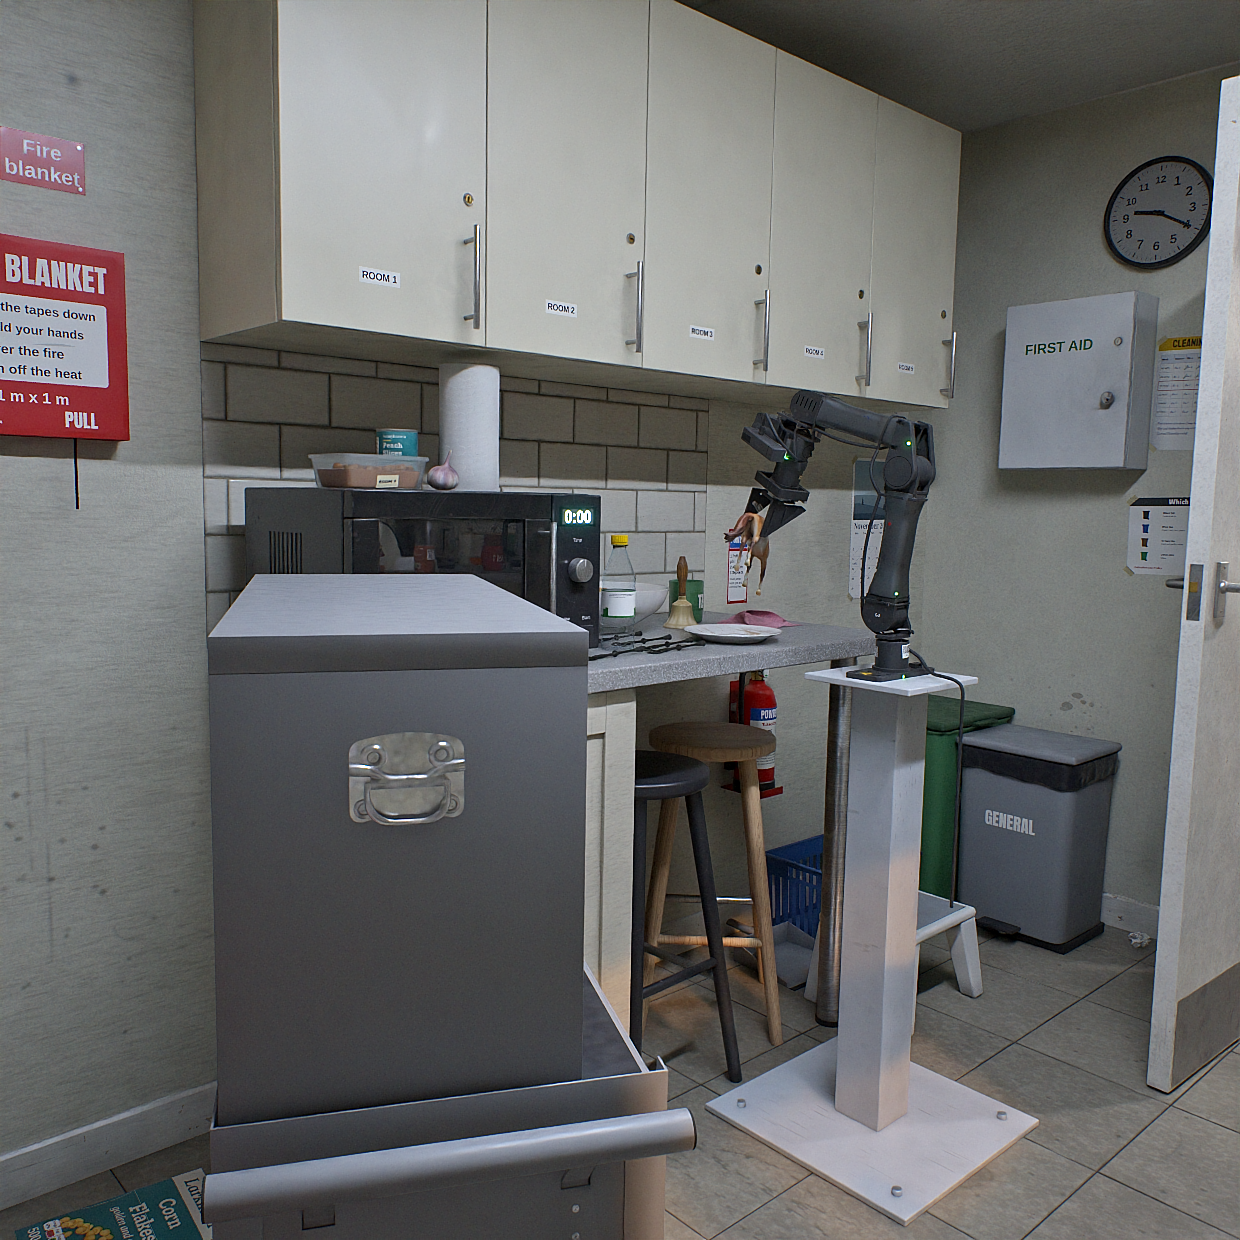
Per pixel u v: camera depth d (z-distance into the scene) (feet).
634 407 8.472
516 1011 2.623
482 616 2.846
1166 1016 7.188
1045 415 9.891
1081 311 9.592
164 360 6.070
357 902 2.490
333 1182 2.286
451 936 2.559
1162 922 7.174
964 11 8.210
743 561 9.517
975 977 8.605
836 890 7.981
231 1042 2.447
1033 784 9.488
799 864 9.571
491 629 2.564
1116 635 10.026
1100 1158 6.515
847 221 8.378
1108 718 10.126
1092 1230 5.862
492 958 2.592
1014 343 10.071
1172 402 9.539
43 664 5.794
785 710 10.117
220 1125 2.461
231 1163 2.444
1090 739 9.914
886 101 8.570
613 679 5.907
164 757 6.273
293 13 5.310
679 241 7.198
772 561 9.791
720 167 7.392
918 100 10.020
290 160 5.368
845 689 7.819
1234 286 6.683
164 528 6.154
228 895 2.410
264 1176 2.269
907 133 8.796
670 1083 7.267
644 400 8.537
